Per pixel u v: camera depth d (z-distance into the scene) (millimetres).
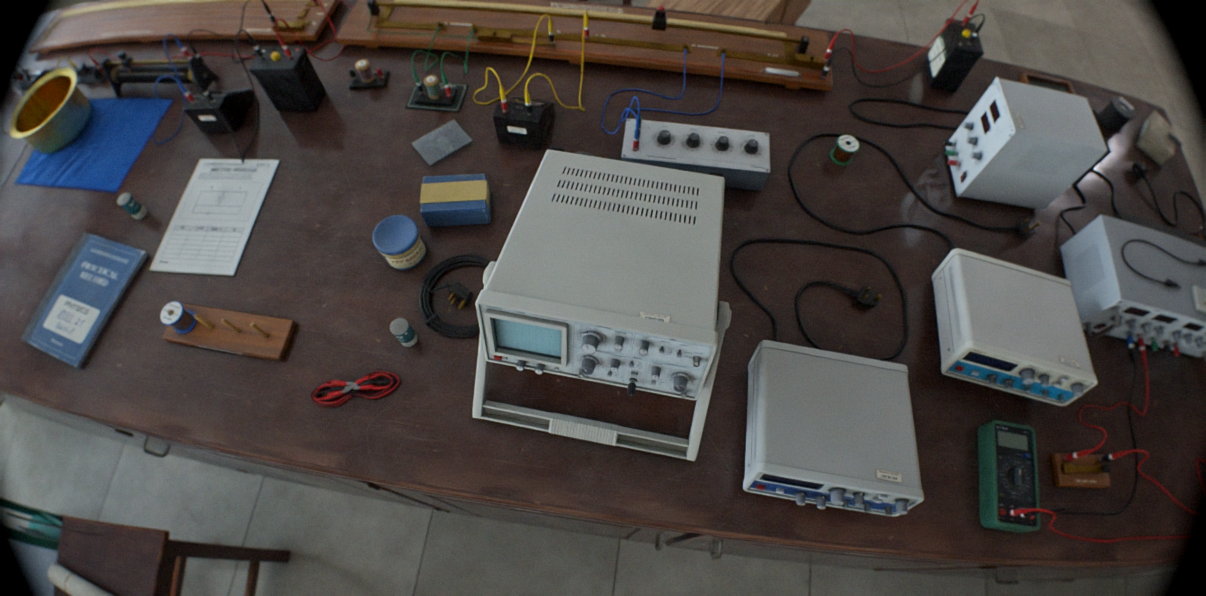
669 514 881
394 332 948
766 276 1067
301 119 1239
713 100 1263
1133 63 2727
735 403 959
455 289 1009
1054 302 927
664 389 841
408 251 1019
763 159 1105
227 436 925
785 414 830
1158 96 2620
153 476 1737
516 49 1290
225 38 1349
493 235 1103
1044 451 919
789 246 1096
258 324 1000
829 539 863
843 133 1226
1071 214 1143
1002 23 2785
